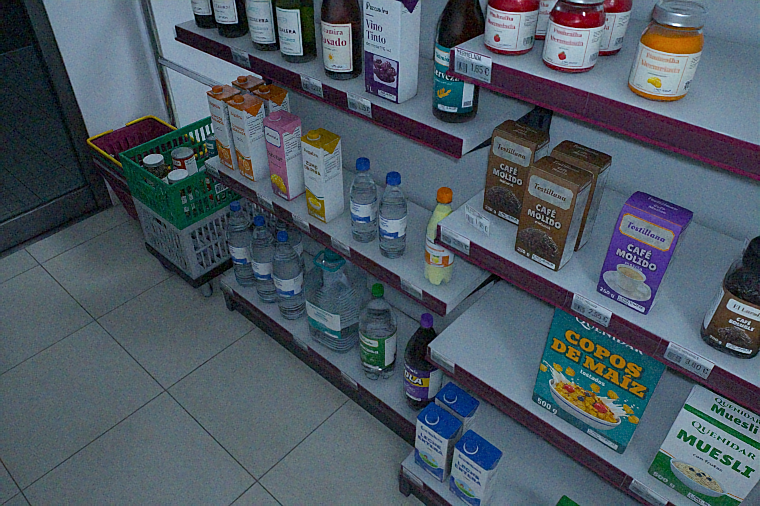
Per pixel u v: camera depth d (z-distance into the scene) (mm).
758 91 738
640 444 1073
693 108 699
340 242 1416
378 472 1599
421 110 1092
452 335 1283
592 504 1373
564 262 952
